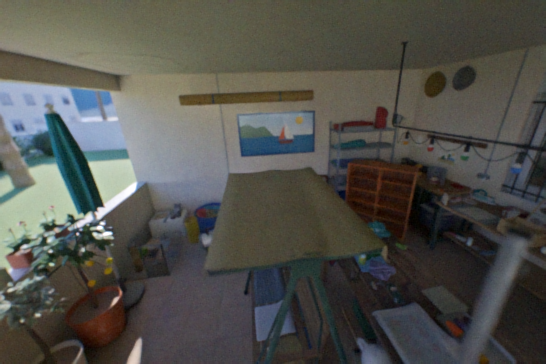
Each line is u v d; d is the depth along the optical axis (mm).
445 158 3451
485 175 2834
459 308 1481
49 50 1735
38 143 10182
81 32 1341
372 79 3672
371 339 2009
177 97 3333
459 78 3113
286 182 1781
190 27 1297
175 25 1258
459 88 3105
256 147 3781
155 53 1904
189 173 3773
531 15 1354
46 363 1676
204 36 1477
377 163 3156
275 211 1321
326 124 3829
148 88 3234
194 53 1955
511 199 2624
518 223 2208
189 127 3511
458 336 1310
